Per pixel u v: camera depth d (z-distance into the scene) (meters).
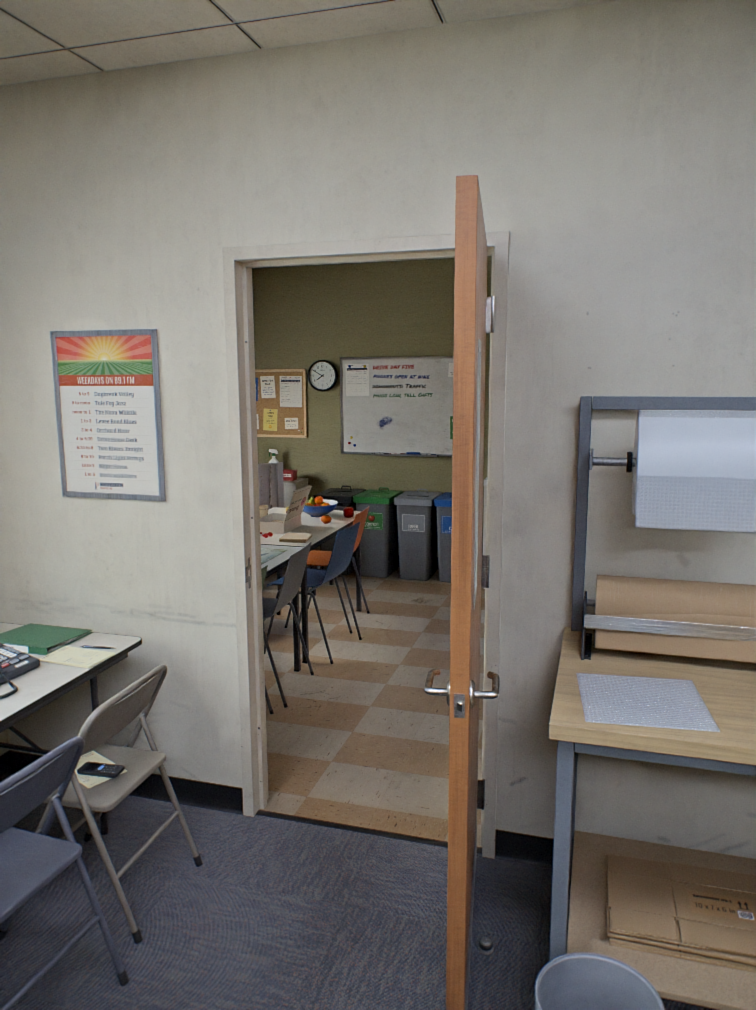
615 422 2.418
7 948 2.351
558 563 2.542
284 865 2.740
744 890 2.215
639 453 2.057
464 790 1.768
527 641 2.616
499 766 2.721
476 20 2.342
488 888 2.611
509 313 2.456
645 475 2.058
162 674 2.669
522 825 2.732
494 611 2.620
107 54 2.564
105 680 3.158
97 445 2.975
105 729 2.385
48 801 2.399
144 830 2.956
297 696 4.177
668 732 1.795
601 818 2.644
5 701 2.370
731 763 1.772
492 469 2.542
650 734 1.786
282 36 2.436
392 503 6.561
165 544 2.968
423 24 2.357
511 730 2.686
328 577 4.677
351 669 4.554
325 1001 2.145
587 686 2.052
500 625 2.635
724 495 2.010
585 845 2.520
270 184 2.613
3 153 2.890
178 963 2.287
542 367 2.454
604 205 2.324
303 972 2.250
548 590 2.567
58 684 2.498
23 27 2.361
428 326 6.544
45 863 2.075
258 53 2.551
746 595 2.173
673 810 2.567
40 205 2.881
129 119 2.722
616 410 2.411
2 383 3.063
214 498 2.873
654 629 2.206
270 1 2.207
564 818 1.903
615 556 2.486
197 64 2.617
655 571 2.457
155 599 3.022
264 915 2.488
